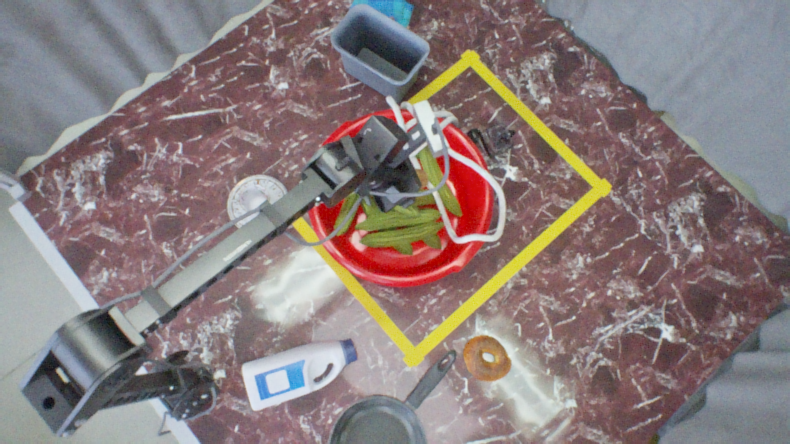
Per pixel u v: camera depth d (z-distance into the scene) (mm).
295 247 1249
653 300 1236
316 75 1364
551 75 1379
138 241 1244
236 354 1184
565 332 1213
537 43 1402
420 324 1210
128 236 1247
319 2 1419
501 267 1248
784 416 936
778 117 1105
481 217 1136
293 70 1366
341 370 1181
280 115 1333
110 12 1128
